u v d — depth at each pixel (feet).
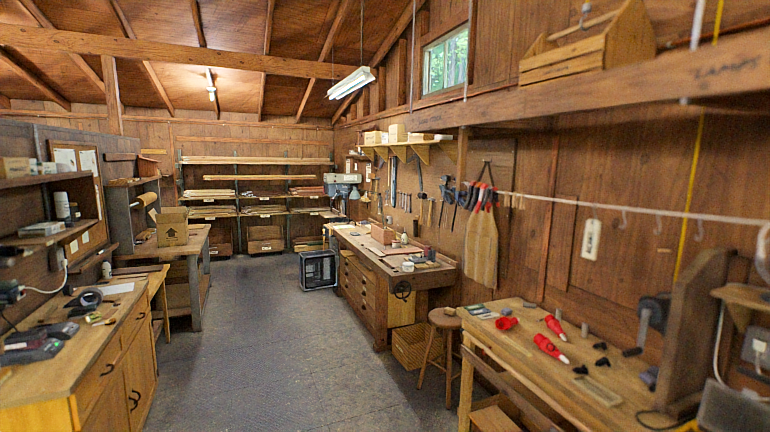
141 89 15.799
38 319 6.017
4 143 5.692
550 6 6.436
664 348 4.063
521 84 5.552
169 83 15.432
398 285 8.812
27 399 4.136
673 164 4.732
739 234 4.136
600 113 5.650
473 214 8.506
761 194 3.943
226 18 11.320
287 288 15.248
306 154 21.263
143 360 7.333
